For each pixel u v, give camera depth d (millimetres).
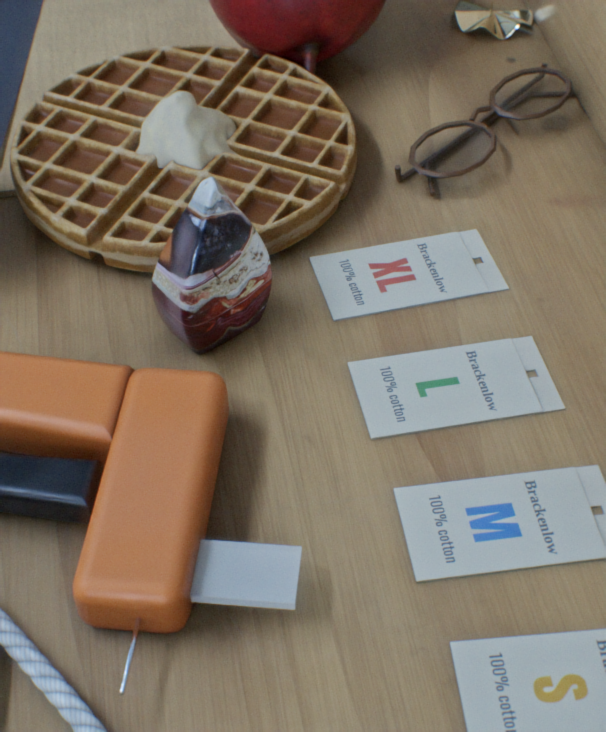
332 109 657
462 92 695
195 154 614
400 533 485
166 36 731
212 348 555
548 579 470
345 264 594
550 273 590
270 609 462
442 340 559
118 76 681
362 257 597
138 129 637
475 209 623
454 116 679
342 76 707
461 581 470
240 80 680
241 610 462
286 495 499
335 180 614
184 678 443
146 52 690
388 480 504
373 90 697
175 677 443
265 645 451
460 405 530
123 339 562
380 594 466
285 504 496
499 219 618
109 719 432
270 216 596
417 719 431
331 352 555
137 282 588
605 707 432
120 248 577
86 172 621
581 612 460
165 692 439
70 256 602
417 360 549
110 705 435
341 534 485
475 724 428
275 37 665
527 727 427
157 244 574
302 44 677
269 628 456
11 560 479
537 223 615
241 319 555
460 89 697
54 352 556
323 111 647
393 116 680
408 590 467
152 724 430
